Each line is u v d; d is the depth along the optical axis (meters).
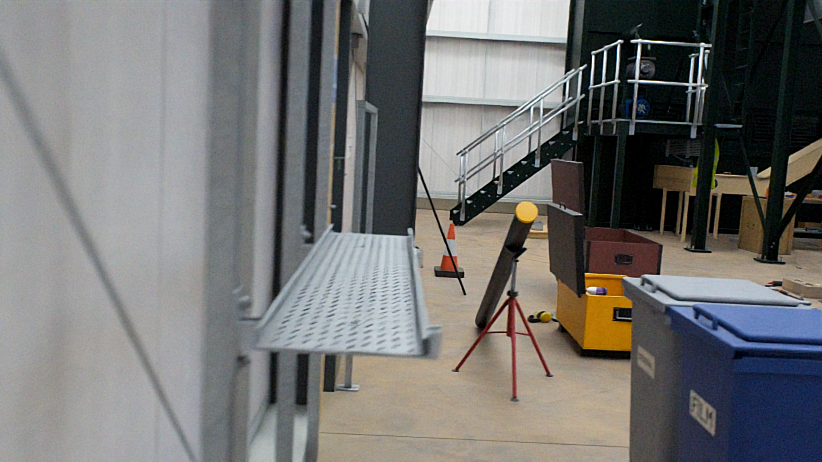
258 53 1.945
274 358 3.247
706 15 13.516
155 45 1.497
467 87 15.786
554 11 15.637
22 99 0.755
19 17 0.958
